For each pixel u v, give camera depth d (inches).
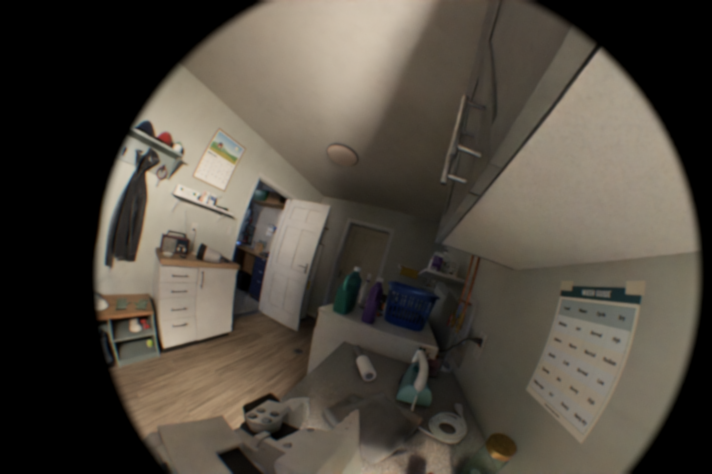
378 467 8.02
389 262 116.57
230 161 39.47
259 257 98.35
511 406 12.08
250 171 52.20
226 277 46.17
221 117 24.07
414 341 34.36
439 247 114.53
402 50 15.14
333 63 18.53
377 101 31.27
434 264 42.67
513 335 17.28
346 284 37.22
